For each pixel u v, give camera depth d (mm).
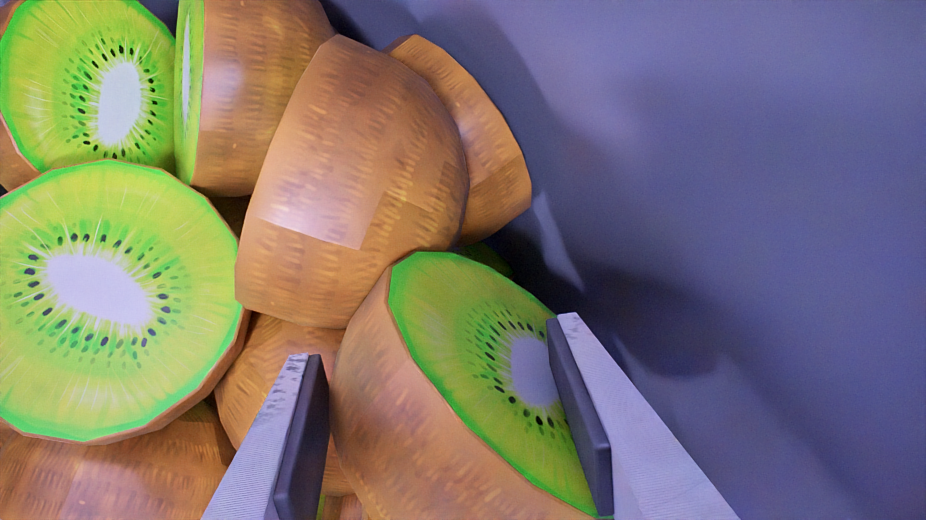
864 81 68
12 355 122
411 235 113
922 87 62
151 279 130
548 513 83
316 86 107
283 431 89
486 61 157
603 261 158
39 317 124
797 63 75
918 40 60
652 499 70
